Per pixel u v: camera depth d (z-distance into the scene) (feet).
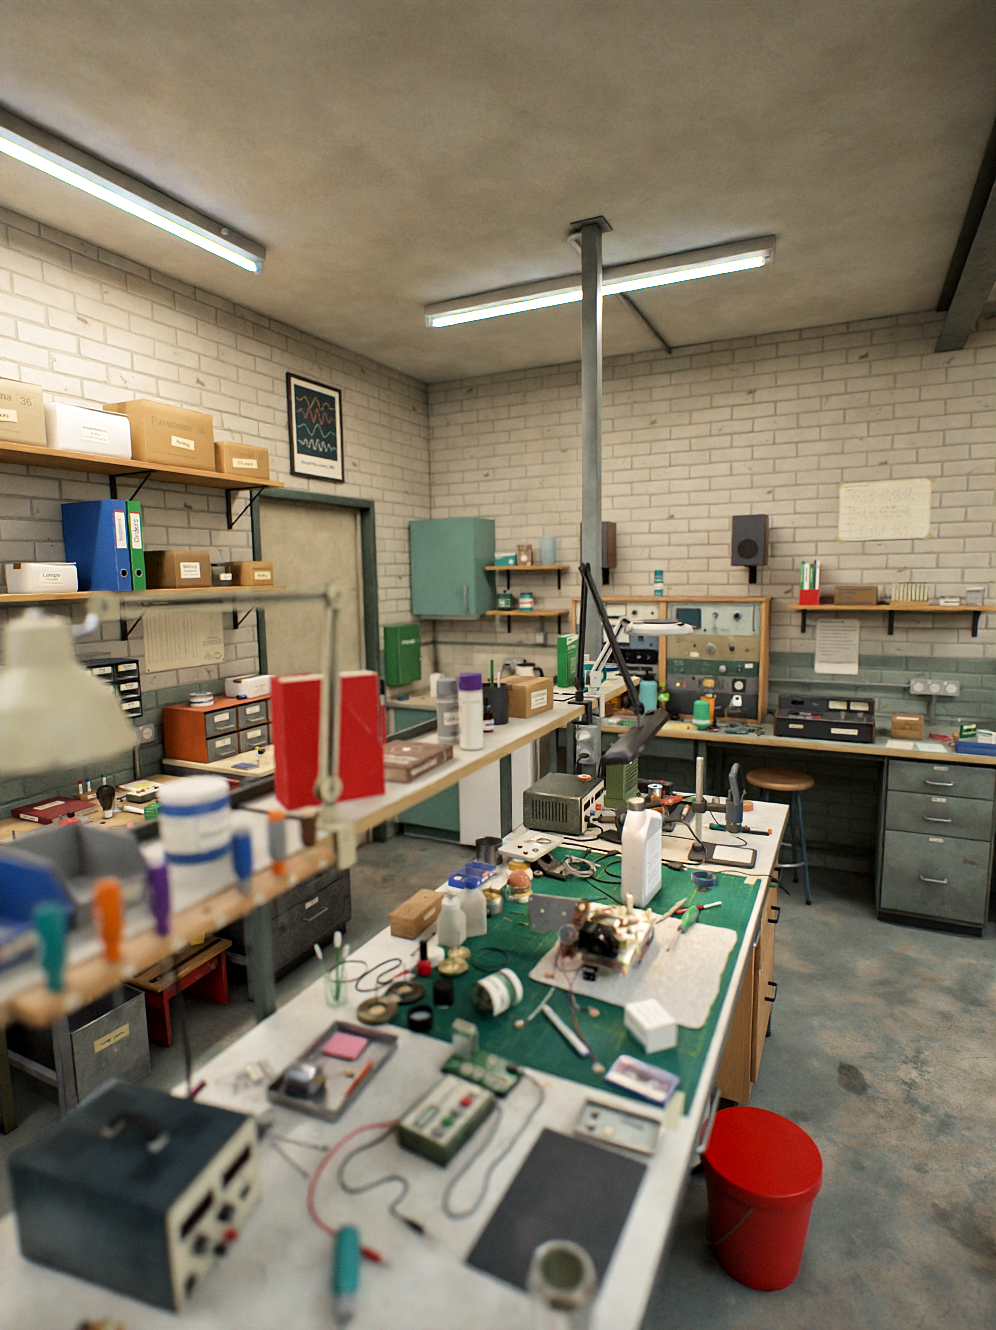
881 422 12.010
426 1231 2.920
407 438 15.081
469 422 15.371
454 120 6.494
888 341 11.833
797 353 12.447
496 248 9.112
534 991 4.625
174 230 7.875
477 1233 2.931
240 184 7.497
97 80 5.857
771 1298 5.400
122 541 8.281
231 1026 8.837
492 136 6.746
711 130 6.694
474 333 12.364
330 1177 3.219
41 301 8.262
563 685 8.129
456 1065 3.880
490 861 6.630
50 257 8.327
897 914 11.100
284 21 5.274
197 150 6.874
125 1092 3.139
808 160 7.206
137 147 6.801
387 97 6.159
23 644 2.450
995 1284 5.455
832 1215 6.094
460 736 5.347
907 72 5.909
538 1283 2.354
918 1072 7.815
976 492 11.544
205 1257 2.728
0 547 7.988
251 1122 2.989
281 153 6.957
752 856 6.647
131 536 8.382
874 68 5.860
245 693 10.465
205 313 10.340
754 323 12.046
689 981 4.666
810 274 10.043
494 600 15.496
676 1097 3.665
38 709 2.376
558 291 10.145
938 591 11.935
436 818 14.673
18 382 7.320
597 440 8.756
